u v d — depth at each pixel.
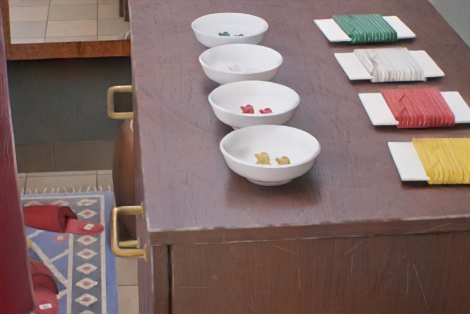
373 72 1.352
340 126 1.237
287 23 1.559
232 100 1.259
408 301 1.091
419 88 1.344
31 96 3.057
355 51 1.417
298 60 1.425
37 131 3.104
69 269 2.666
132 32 1.518
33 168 3.148
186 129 1.224
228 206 1.063
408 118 1.227
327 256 1.058
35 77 3.035
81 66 3.037
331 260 1.060
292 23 1.559
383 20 1.531
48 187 3.072
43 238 2.800
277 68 1.317
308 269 1.062
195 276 1.051
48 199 2.992
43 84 3.046
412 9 1.629
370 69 1.356
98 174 3.150
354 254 1.060
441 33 1.533
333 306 1.083
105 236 2.815
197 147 1.183
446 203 1.073
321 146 1.189
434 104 1.258
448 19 1.580
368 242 1.056
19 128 3.094
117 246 1.212
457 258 1.076
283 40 1.494
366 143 1.197
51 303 2.514
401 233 1.052
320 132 1.222
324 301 1.080
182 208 1.058
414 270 1.076
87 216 2.909
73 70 3.039
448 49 1.474
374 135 1.217
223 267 1.050
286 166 1.069
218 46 1.371
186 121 1.244
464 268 1.082
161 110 1.272
